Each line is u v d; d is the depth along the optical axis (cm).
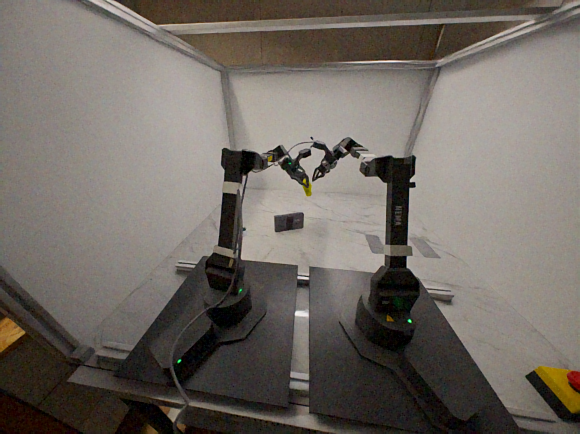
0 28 32.0
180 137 79.2
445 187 87.7
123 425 94.0
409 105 108.4
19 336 48.6
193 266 67.3
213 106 104.6
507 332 50.5
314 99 113.1
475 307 57.0
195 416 81.4
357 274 63.8
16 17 33.7
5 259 34.3
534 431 32.8
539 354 45.9
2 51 32.4
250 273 63.8
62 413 61.5
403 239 40.9
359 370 39.8
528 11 51.9
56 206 40.9
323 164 73.9
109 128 50.7
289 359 41.5
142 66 59.3
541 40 54.5
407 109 109.5
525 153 56.6
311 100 113.5
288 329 47.3
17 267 35.9
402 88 105.0
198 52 83.0
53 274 41.2
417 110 109.1
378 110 111.6
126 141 55.7
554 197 49.4
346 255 77.7
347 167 130.3
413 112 109.8
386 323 40.8
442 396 32.3
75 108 43.1
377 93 107.6
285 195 134.9
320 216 107.4
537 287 51.6
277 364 40.6
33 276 38.1
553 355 45.7
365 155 54.7
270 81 111.5
